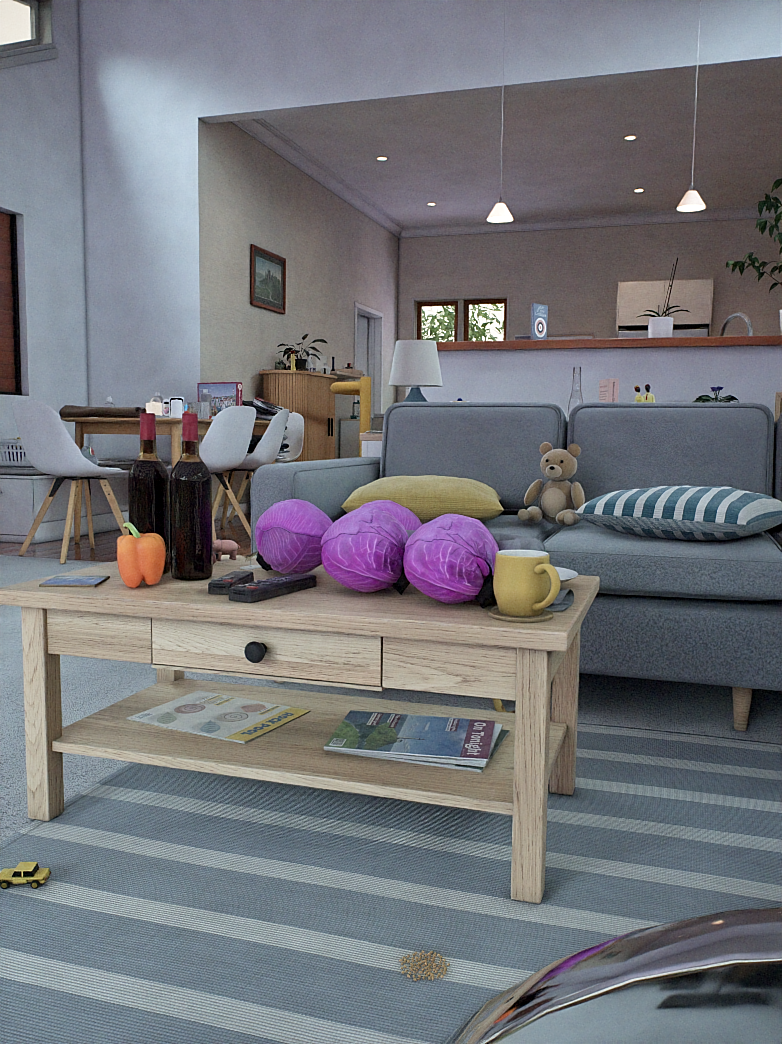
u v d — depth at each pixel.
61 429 4.504
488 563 1.381
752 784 1.779
